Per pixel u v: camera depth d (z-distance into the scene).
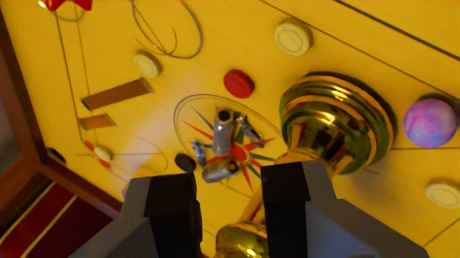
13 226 1.003
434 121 0.351
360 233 0.089
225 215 0.702
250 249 0.332
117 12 0.502
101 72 0.602
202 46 0.470
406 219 0.494
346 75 0.402
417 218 0.484
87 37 0.564
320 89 0.402
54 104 0.740
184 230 0.104
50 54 0.638
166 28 0.479
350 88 0.390
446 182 0.423
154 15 0.475
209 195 0.684
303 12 0.380
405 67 0.367
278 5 0.388
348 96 0.392
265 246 0.331
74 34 0.574
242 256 0.333
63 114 0.749
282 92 0.456
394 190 0.472
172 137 0.624
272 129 0.504
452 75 0.352
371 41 0.367
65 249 1.109
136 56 0.524
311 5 0.372
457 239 0.475
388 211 0.500
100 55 0.576
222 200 0.674
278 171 0.110
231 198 0.657
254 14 0.407
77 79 0.647
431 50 0.347
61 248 1.087
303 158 0.381
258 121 0.507
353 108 0.391
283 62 0.429
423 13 0.330
